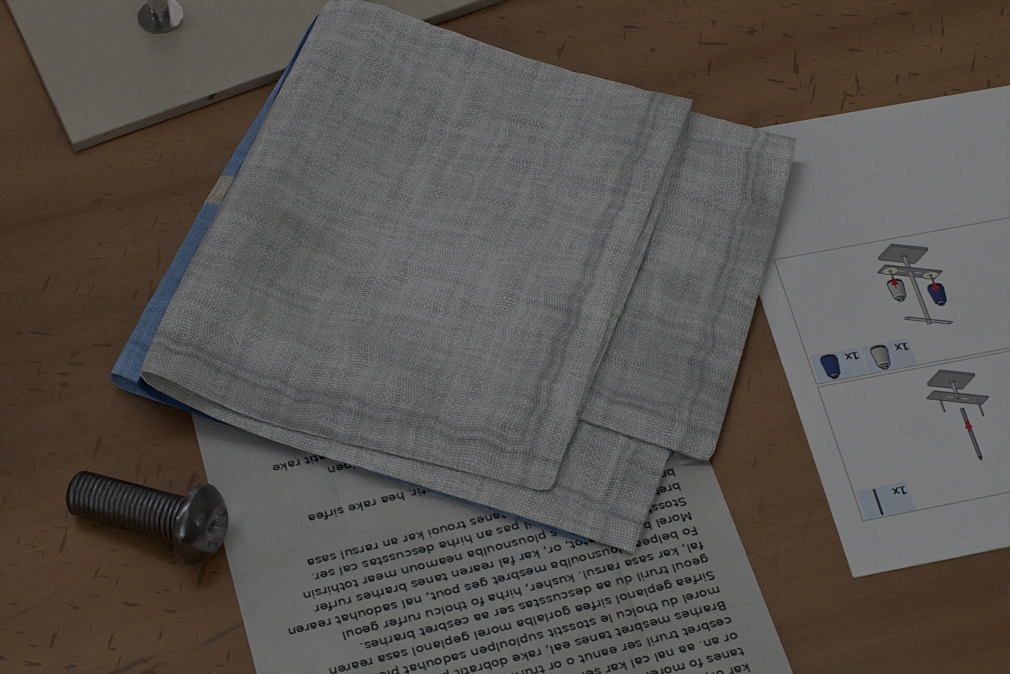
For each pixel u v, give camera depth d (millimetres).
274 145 695
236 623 635
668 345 673
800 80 738
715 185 704
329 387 663
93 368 684
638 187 699
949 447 659
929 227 703
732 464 659
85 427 672
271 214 683
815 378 673
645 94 716
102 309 696
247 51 747
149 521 639
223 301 667
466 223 692
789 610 632
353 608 635
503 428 654
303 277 679
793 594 635
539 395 657
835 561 640
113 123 731
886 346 679
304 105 704
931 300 688
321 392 663
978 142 721
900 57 743
